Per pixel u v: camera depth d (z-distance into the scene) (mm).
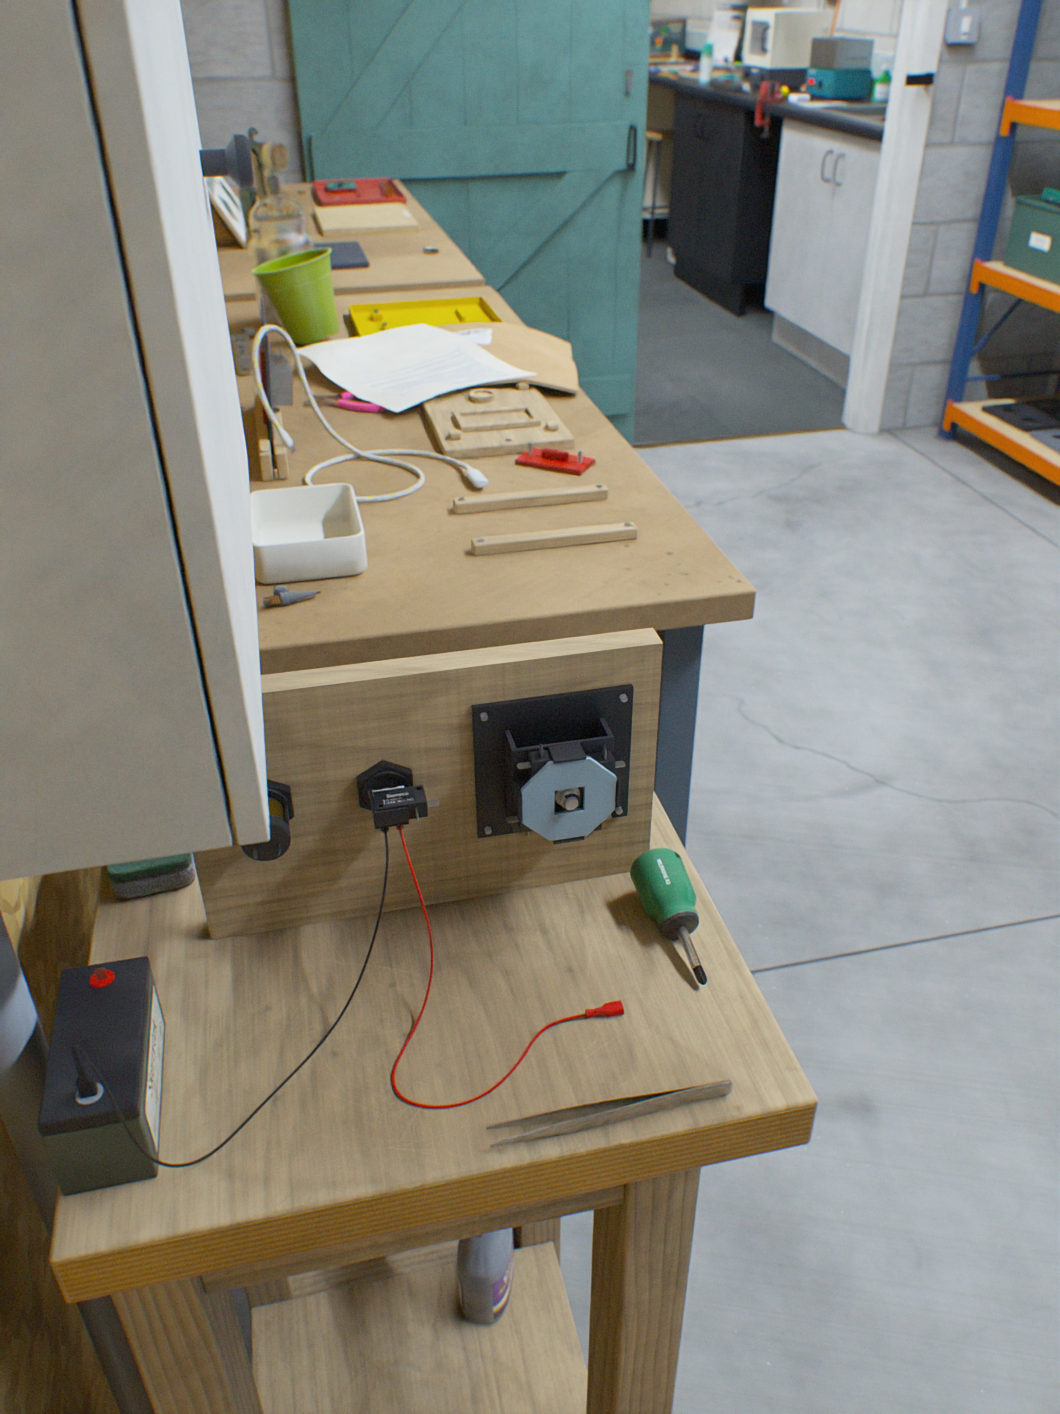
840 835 2115
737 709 2478
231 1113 567
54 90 292
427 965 651
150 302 324
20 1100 576
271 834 594
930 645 2706
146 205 311
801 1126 579
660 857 676
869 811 2175
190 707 395
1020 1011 1755
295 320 1625
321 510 1118
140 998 563
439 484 1210
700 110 5253
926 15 3263
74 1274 511
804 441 3882
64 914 871
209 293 530
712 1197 1493
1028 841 2096
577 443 1312
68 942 872
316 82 2984
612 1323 747
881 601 2896
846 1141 1563
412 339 1594
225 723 402
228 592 380
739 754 2336
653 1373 763
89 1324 691
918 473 3628
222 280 2026
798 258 4492
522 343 1590
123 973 577
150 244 316
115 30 288
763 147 4890
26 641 369
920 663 2636
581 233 3340
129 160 304
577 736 645
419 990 635
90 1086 510
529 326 3450
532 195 3253
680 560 1049
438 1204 544
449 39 3001
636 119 3209
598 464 1255
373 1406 1064
